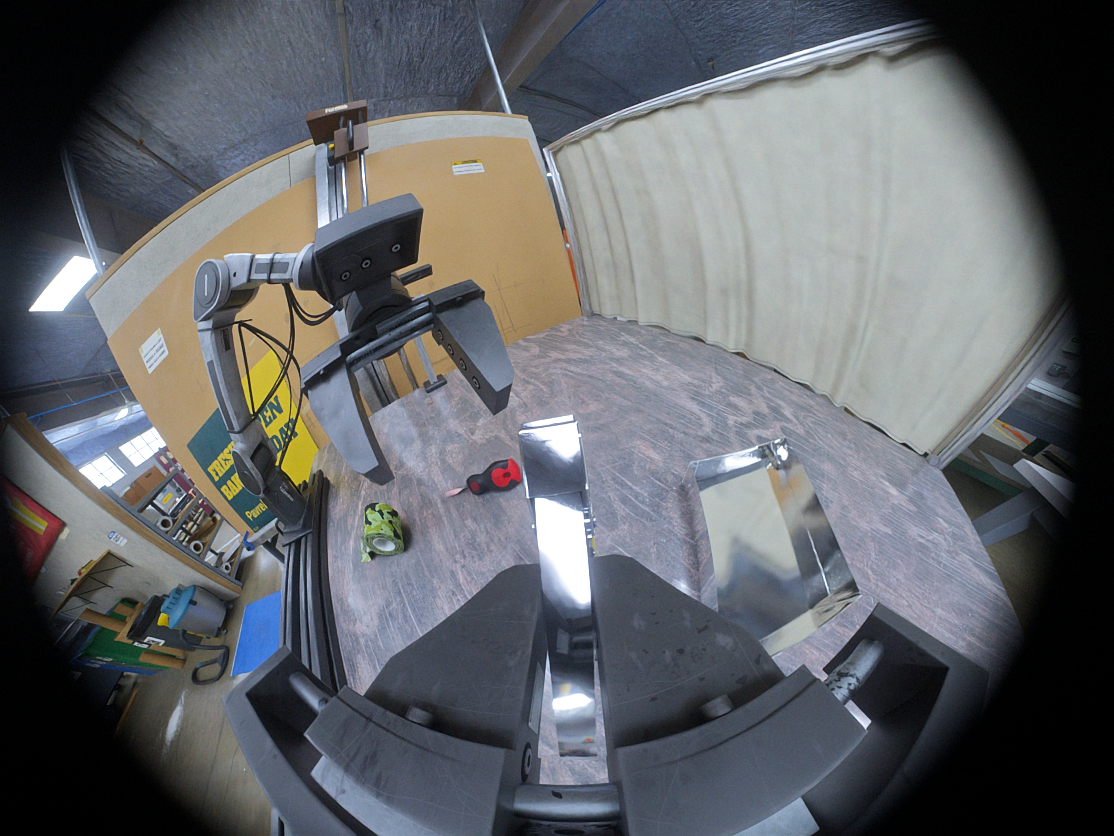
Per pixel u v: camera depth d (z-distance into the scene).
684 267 0.473
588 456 0.320
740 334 0.426
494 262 0.899
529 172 0.793
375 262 0.097
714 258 0.378
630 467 0.287
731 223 0.276
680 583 0.144
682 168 0.260
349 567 0.190
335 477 0.365
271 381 0.439
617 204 0.502
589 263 0.746
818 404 0.213
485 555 0.223
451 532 0.253
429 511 0.284
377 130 0.292
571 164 0.492
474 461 0.354
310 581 0.117
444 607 0.164
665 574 0.159
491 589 0.059
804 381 0.275
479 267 0.872
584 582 0.057
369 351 0.138
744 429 0.268
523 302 1.034
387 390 0.808
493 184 0.740
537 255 0.995
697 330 0.546
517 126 0.660
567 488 0.075
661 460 0.281
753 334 0.375
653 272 0.574
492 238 0.853
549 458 0.079
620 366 0.498
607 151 0.369
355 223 0.067
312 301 0.500
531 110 1.516
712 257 0.380
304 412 0.582
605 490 0.268
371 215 0.072
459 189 0.674
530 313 1.070
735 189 0.198
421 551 0.229
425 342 0.847
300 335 0.505
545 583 0.059
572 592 0.056
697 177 0.255
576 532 0.067
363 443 0.092
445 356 0.911
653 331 0.627
